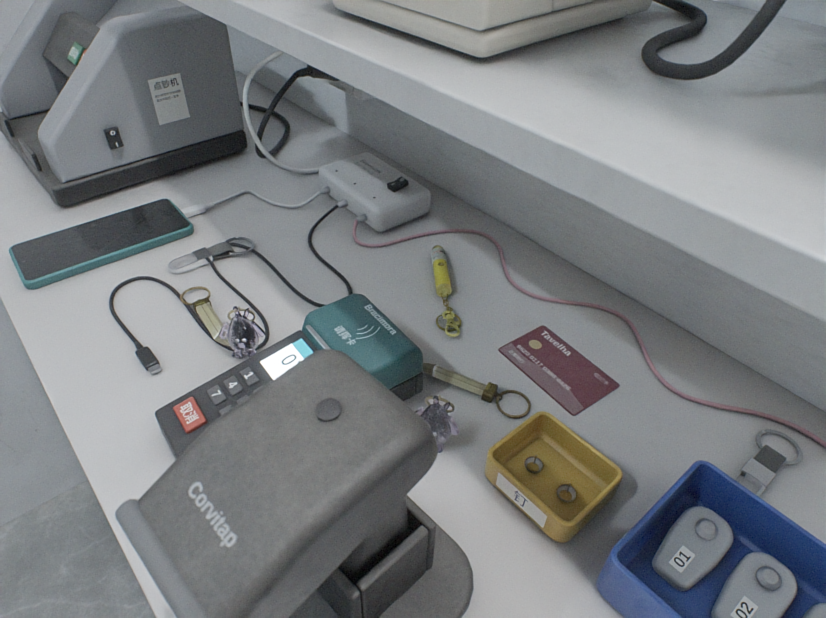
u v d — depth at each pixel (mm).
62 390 438
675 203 184
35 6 709
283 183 685
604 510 374
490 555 349
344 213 638
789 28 335
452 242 600
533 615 324
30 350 469
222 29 641
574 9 293
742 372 470
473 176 638
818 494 386
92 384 443
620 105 236
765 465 394
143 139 644
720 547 334
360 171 645
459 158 644
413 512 303
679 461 403
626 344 491
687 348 490
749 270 175
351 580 283
